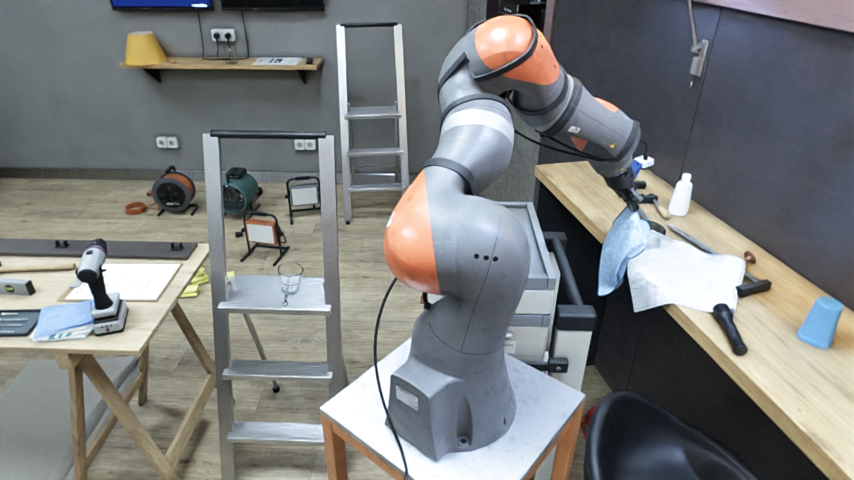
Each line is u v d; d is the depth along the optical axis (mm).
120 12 3957
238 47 4038
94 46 4082
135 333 1670
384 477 2142
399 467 972
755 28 1537
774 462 1623
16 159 4561
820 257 1407
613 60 2249
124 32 4023
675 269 1490
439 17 3874
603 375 2592
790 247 1494
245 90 4191
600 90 2370
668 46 1906
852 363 1177
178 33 4009
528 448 1005
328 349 1952
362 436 1029
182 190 3941
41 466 2183
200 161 4493
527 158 3220
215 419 2393
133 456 2229
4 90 4278
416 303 3109
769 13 1465
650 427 1408
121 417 1802
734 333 1222
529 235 1495
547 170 2080
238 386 2561
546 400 1105
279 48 4028
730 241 1621
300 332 2894
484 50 1046
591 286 2428
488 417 998
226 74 4138
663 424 1405
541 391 1126
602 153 1307
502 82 1079
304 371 1972
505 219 873
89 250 1607
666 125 1958
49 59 4145
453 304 973
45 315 1722
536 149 3094
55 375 2618
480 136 954
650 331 2180
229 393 2006
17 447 2263
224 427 2036
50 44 4090
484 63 1054
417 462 980
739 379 1171
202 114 4299
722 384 1807
